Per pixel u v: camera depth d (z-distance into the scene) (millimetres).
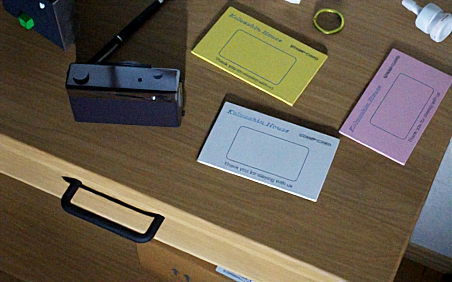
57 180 1023
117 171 916
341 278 875
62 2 933
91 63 973
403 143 961
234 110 965
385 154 952
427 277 1744
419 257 1746
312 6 1054
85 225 1523
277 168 931
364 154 952
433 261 1730
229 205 906
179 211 899
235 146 941
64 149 924
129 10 1028
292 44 1019
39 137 929
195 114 960
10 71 969
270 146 945
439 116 986
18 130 931
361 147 956
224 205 906
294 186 922
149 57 995
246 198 912
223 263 1020
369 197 925
